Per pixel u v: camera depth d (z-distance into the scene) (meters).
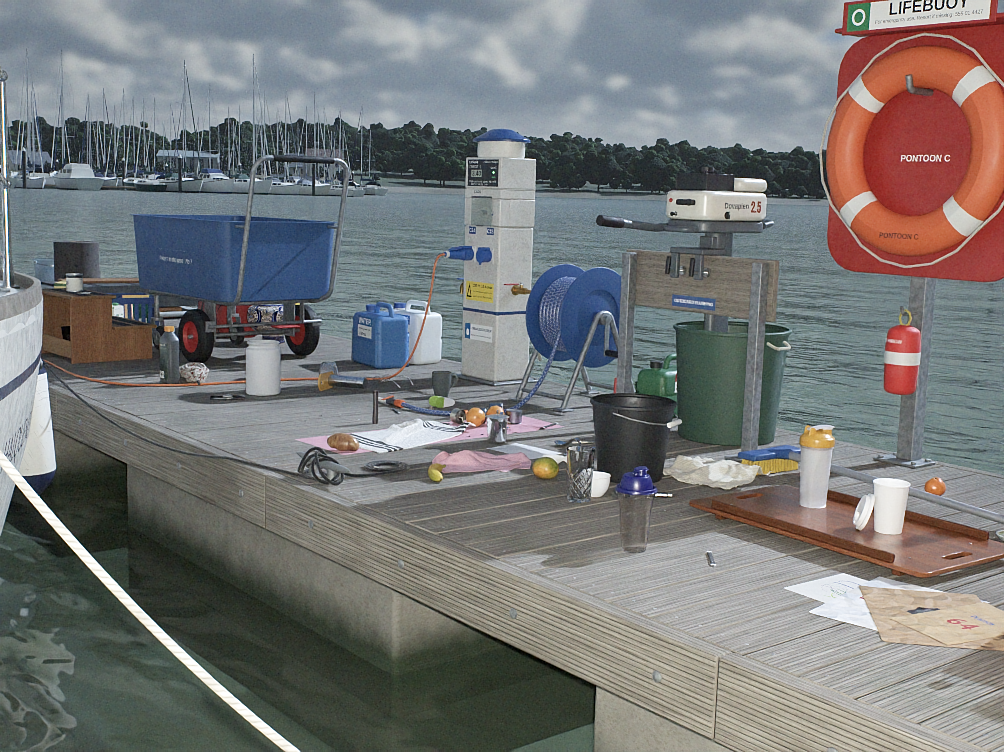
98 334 5.844
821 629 2.514
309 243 5.908
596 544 3.068
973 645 2.440
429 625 3.541
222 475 3.921
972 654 2.412
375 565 3.256
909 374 4.016
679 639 2.425
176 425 4.403
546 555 2.962
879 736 2.071
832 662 2.335
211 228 5.671
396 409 4.852
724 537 3.168
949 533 3.139
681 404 4.432
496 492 3.570
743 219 4.243
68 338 6.041
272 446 4.098
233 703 1.549
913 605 2.667
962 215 3.780
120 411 4.630
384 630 3.507
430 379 5.642
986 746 1.988
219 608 4.332
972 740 2.009
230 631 4.278
